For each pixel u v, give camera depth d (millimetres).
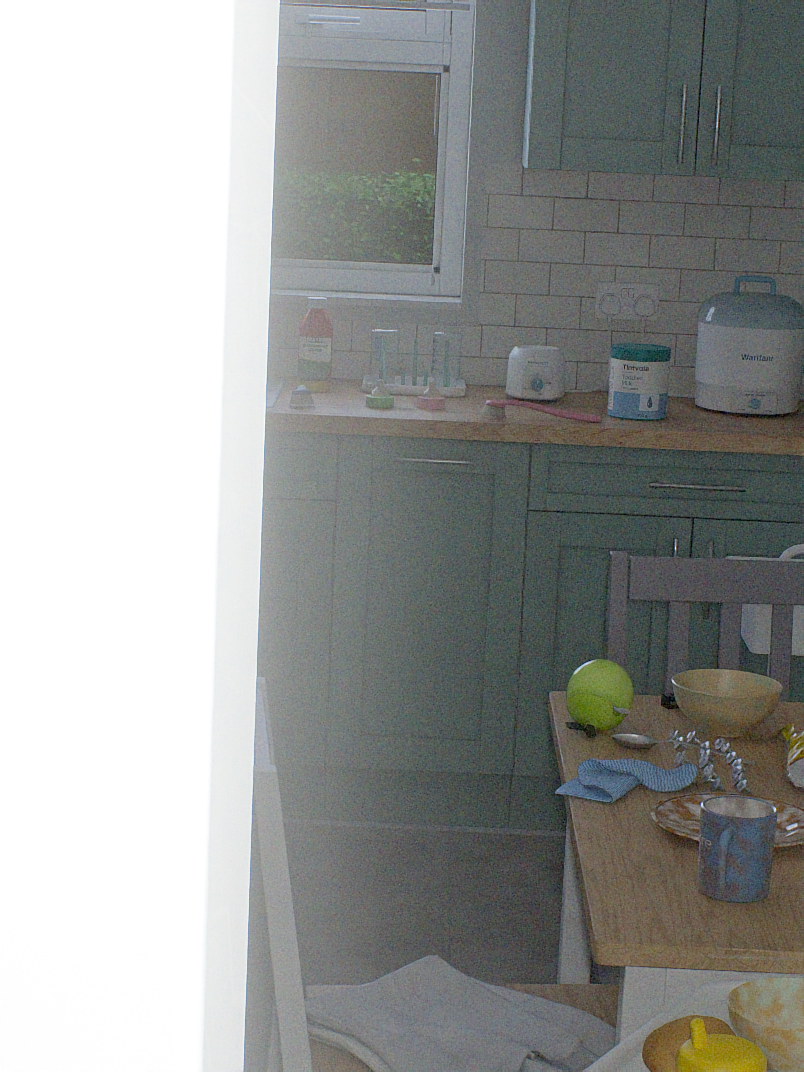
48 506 104
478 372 5364
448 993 2853
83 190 102
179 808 107
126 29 100
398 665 4897
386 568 4858
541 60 4912
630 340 5344
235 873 126
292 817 5023
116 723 106
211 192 102
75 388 103
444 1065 2631
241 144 108
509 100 5255
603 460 4800
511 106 5257
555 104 4928
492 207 5292
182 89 101
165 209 102
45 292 103
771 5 4890
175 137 101
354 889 4626
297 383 5186
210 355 103
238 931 130
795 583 3721
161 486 104
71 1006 109
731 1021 2054
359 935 4375
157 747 106
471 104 5258
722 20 4890
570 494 4814
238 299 110
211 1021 114
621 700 3065
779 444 4757
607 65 4919
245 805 131
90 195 102
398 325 5347
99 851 107
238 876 128
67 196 102
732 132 4941
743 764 2977
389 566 4857
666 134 4936
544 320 5339
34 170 102
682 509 4816
